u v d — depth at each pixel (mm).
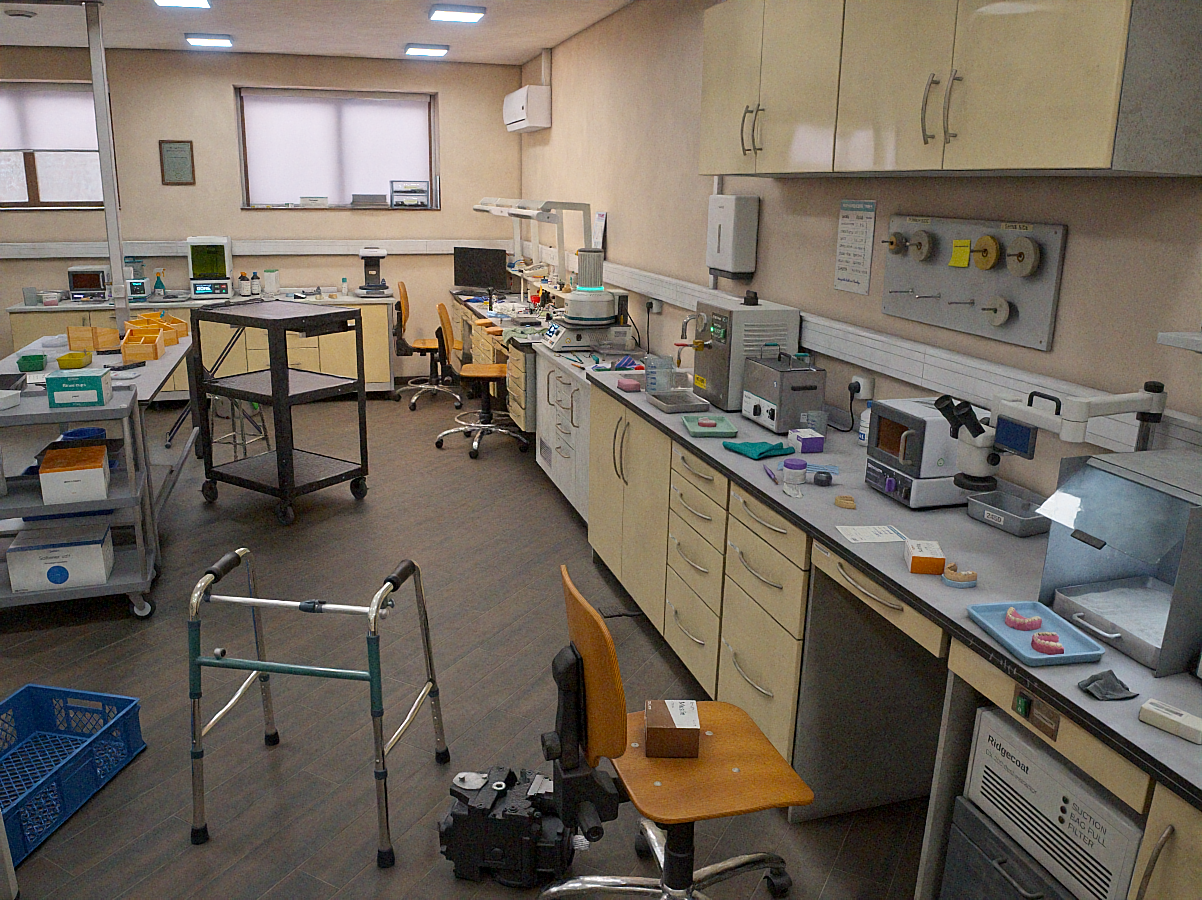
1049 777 1639
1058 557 1788
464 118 7722
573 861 2384
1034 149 1878
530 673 3326
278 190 7662
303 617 3714
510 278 7848
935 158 2186
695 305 4328
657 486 3358
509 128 7526
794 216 3504
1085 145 1749
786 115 2860
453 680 3265
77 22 5738
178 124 7106
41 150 7065
